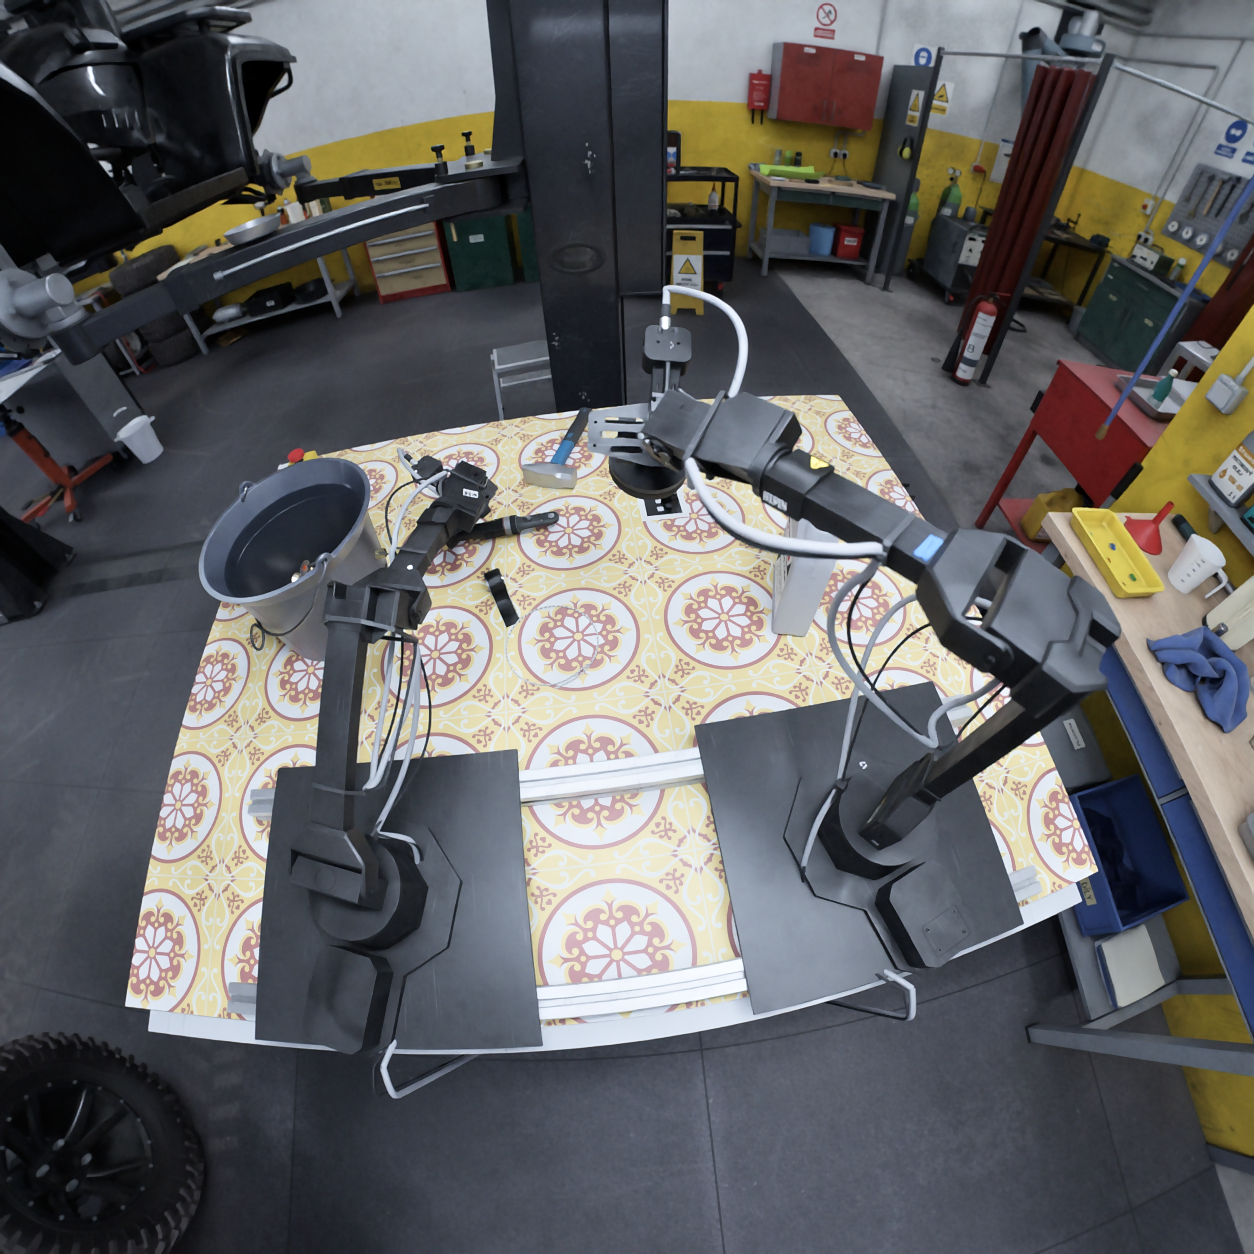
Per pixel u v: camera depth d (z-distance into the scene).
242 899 0.587
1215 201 2.378
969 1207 0.820
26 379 1.946
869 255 4.201
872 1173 0.907
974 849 0.589
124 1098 0.814
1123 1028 1.025
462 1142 0.976
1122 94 2.757
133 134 1.027
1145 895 1.092
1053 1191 0.807
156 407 3.330
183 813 0.653
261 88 1.406
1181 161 2.520
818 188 3.403
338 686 0.487
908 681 0.794
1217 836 0.615
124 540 2.345
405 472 1.115
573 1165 0.955
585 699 0.788
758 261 4.385
